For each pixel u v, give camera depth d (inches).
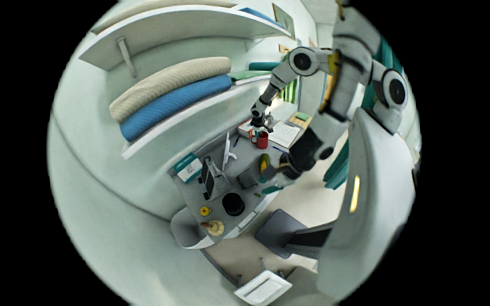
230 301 8.16
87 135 6.64
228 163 26.74
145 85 6.44
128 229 11.35
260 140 26.39
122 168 15.28
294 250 17.36
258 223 41.92
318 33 46.41
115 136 12.30
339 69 3.08
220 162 27.34
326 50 4.51
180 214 32.08
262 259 27.18
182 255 20.35
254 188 21.00
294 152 8.22
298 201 45.18
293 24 24.78
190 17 5.37
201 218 17.63
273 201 48.48
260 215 44.62
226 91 13.54
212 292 10.31
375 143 2.38
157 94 7.85
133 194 18.95
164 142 21.44
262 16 8.67
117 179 14.63
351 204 2.51
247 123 33.86
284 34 14.21
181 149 25.55
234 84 15.85
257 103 16.82
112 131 11.46
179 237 26.22
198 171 24.96
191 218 38.39
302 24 28.77
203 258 27.39
